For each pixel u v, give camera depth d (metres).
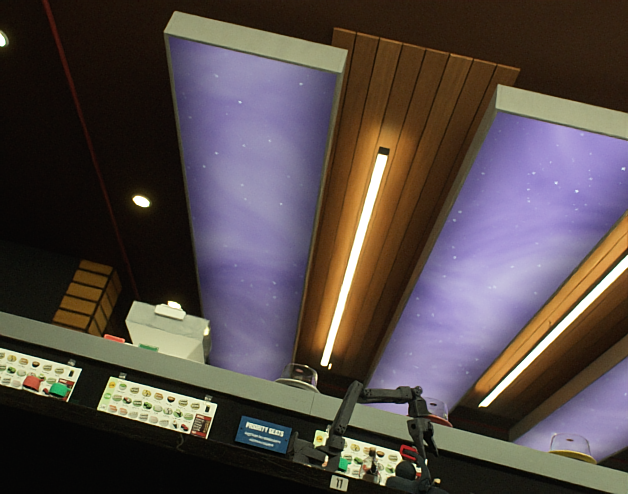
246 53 3.100
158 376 1.932
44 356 1.949
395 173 4.014
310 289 5.529
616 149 3.066
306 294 5.621
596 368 5.072
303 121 3.409
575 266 3.907
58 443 1.569
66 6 3.525
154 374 1.927
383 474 1.837
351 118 3.705
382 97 3.516
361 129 3.761
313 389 1.980
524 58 3.116
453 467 1.873
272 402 1.910
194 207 4.355
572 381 5.473
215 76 3.285
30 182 5.169
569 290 4.631
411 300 4.713
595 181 3.274
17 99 4.312
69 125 4.417
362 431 1.906
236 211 4.276
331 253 4.969
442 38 3.131
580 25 2.903
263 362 6.429
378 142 3.818
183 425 1.865
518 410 6.649
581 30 2.922
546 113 3.026
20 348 1.956
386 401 1.624
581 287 4.566
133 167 4.656
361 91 3.516
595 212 3.466
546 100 3.071
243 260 4.803
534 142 3.151
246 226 4.401
